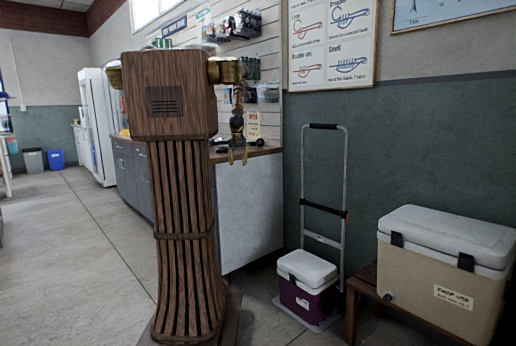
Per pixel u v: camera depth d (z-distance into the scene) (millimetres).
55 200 3890
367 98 1529
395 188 1488
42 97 5721
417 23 1283
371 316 1626
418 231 1080
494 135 1143
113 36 4774
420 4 1262
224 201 1814
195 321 1258
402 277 1153
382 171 1528
